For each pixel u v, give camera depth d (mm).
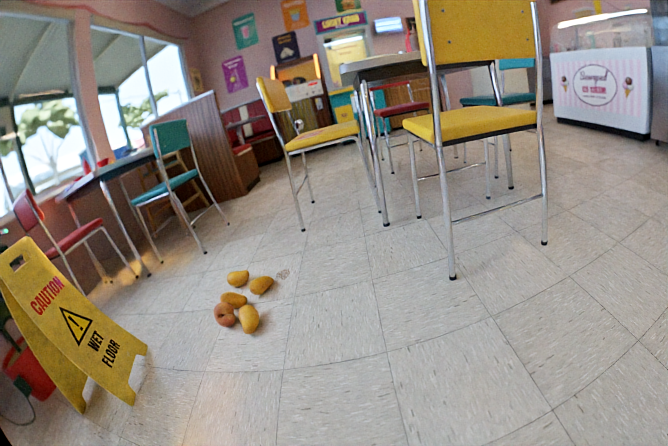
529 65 1238
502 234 885
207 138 1872
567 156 1447
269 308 739
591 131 1887
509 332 505
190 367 482
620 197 854
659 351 263
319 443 321
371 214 1278
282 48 3303
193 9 2586
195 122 1792
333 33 2795
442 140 633
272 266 982
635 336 335
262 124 3557
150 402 324
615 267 548
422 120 825
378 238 1053
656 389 198
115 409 241
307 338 608
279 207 1648
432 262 836
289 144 1080
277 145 3455
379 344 563
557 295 554
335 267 914
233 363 518
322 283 835
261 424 352
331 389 451
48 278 231
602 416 225
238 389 438
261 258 1056
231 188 2083
